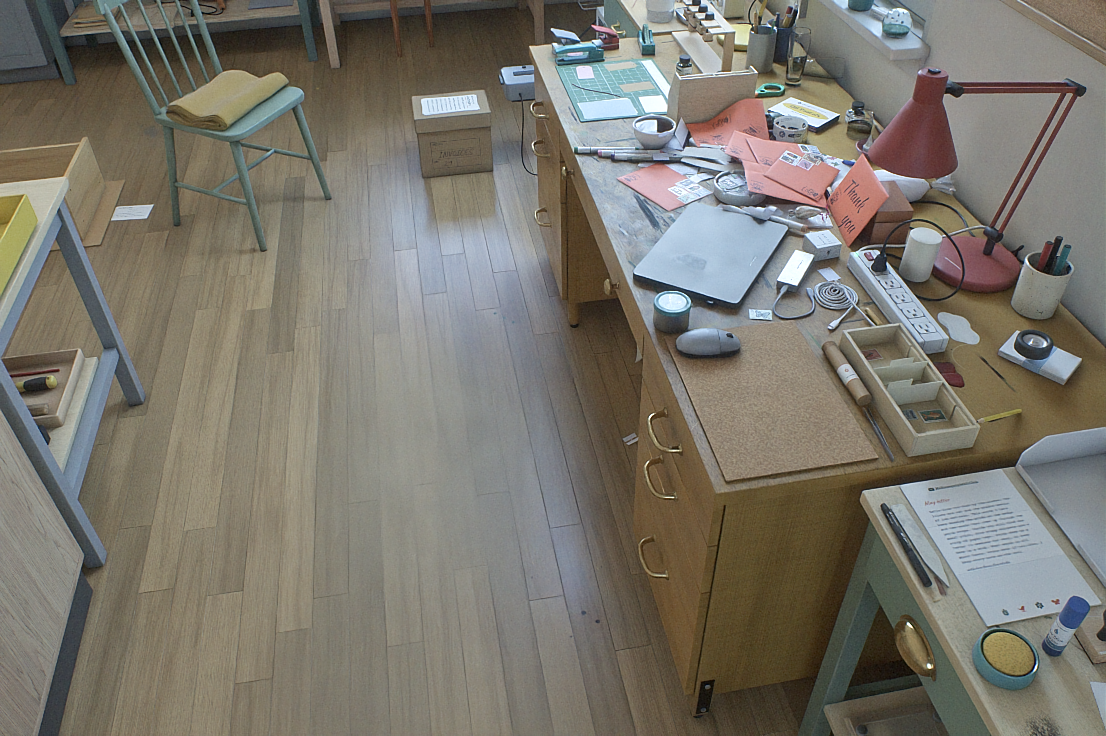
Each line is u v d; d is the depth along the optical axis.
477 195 3.524
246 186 3.102
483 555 2.199
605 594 2.107
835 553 1.546
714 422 1.461
